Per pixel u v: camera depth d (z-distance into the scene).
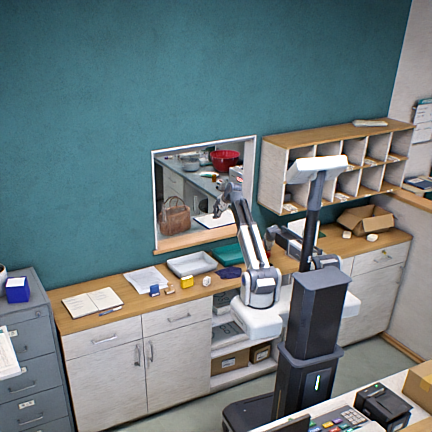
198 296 2.877
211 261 3.145
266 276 2.293
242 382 3.559
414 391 2.276
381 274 3.515
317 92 3.054
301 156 3.057
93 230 2.873
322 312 2.169
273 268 2.315
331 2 2.795
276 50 2.799
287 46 2.815
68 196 2.706
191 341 3.040
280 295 2.457
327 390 2.442
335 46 2.947
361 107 3.257
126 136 2.677
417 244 3.438
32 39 2.261
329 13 2.824
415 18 3.089
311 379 2.351
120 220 2.916
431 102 3.461
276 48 2.793
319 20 2.819
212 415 3.300
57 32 2.290
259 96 2.898
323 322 2.205
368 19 2.951
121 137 2.668
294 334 2.267
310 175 2.021
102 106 2.544
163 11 2.440
